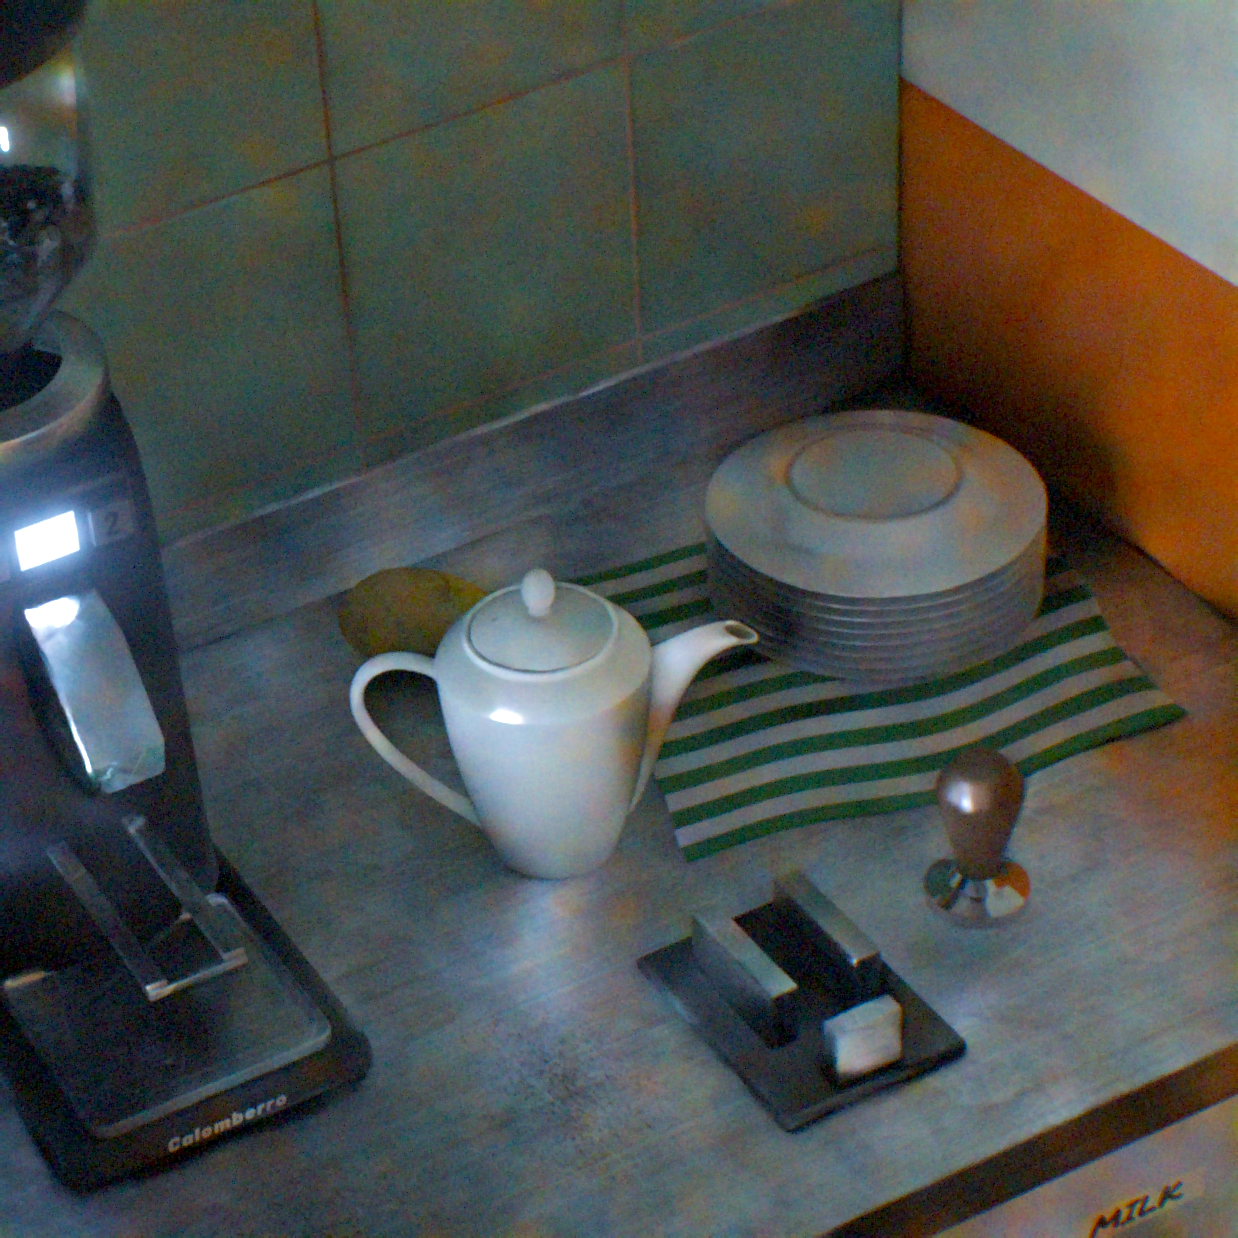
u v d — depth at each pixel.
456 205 2.037
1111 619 2.015
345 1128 1.759
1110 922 1.806
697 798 1.932
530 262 2.082
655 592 2.094
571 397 2.143
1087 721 1.940
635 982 1.818
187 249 1.971
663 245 2.119
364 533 2.125
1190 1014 1.744
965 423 2.207
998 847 1.798
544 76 2.017
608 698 1.800
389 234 2.027
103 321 1.972
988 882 1.817
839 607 1.976
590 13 2.008
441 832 1.940
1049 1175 1.713
